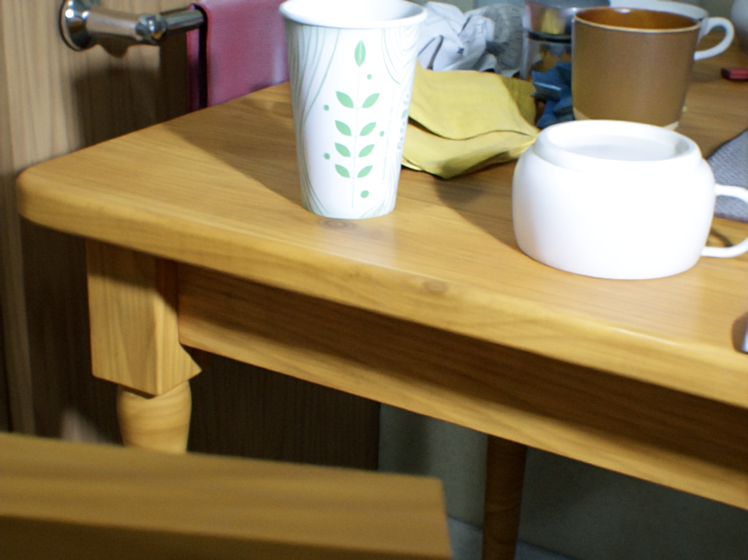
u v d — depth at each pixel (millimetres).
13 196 993
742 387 559
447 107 886
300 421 1468
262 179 768
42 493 171
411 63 687
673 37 766
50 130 1008
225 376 1308
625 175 621
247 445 1375
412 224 702
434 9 1043
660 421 647
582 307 602
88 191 736
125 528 166
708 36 1239
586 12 822
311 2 717
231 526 169
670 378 575
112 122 1071
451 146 831
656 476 658
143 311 778
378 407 1643
